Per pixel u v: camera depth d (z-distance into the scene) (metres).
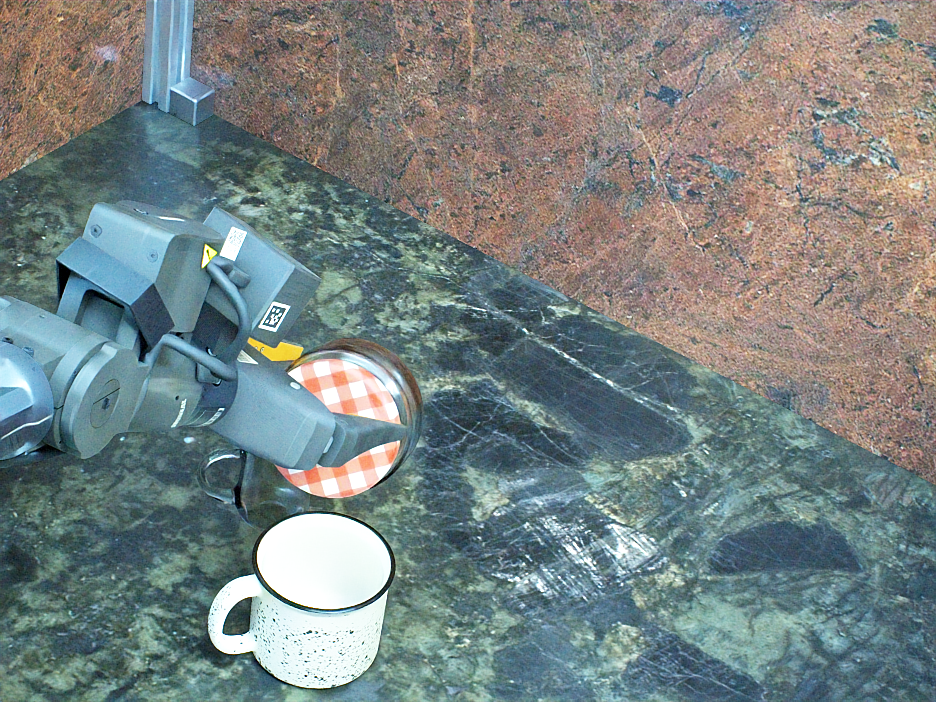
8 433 0.986
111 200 1.767
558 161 1.689
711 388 1.682
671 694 1.422
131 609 1.416
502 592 1.475
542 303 1.738
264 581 1.343
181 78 1.874
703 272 1.659
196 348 1.082
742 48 1.543
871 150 1.521
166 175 1.806
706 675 1.440
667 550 1.530
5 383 0.991
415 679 1.402
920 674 1.468
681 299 1.684
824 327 1.617
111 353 1.032
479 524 1.525
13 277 1.671
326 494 1.301
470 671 1.414
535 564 1.501
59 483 1.499
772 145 1.567
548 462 1.587
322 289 1.713
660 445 1.619
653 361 1.698
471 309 1.719
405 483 1.548
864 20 1.476
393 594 1.459
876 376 1.611
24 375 0.997
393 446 1.285
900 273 1.556
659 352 1.708
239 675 1.384
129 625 1.405
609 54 1.612
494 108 1.701
